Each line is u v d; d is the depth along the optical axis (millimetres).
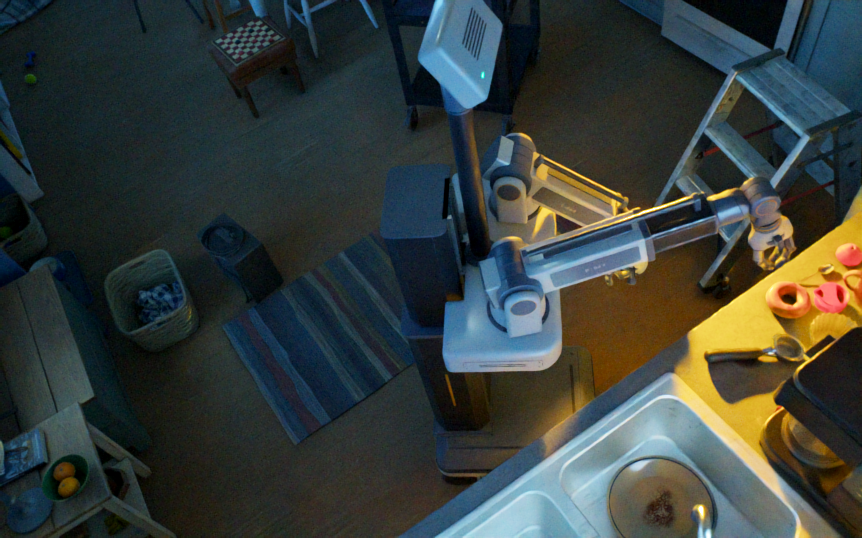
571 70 3805
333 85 4045
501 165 1692
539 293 1506
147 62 4477
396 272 1710
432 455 2630
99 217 3686
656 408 1701
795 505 1479
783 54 2522
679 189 2923
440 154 3575
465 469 2387
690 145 2755
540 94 3729
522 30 3761
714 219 1429
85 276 3449
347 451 2692
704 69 3649
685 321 2800
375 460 2653
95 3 5025
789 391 1337
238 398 2905
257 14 4071
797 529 1455
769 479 1518
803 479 1471
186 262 3402
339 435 2737
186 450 2800
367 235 3317
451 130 1414
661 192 3209
